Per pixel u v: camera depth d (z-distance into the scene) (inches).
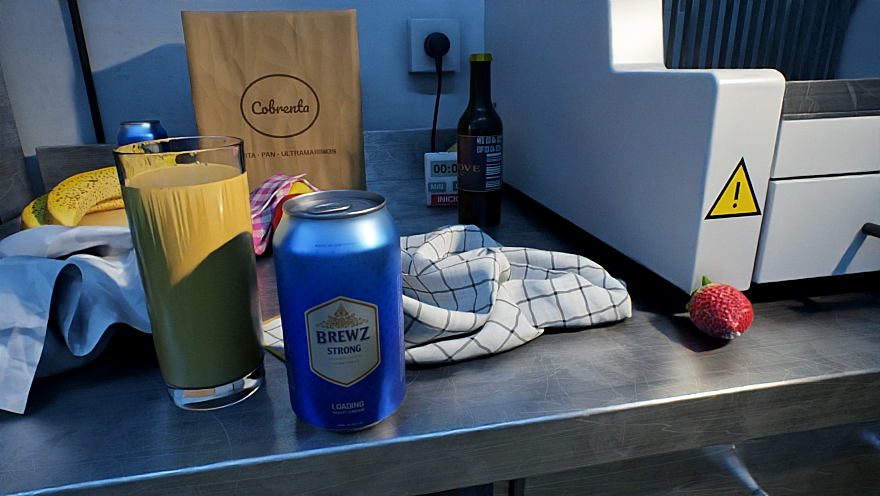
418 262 16.42
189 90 33.94
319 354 10.24
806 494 14.90
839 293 17.03
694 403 12.08
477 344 13.40
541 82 24.27
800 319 15.40
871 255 16.01
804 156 14.64
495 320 13.86
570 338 14.72
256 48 26.73
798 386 12.53
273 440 10.96
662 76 15.66
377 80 35.89
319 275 9.72
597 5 18.93
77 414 11.96
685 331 14.90
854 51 22.62
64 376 13.49
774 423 12.75
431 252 17.17
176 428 11.40
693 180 14.68
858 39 22.42
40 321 11.82
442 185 28.26
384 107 36.50
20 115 32.62
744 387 12.31
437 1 35.11
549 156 24.06
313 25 26.91
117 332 15.26
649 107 16.40
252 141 27.99
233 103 27.30
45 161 31.73
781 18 22.10
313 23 26.88
